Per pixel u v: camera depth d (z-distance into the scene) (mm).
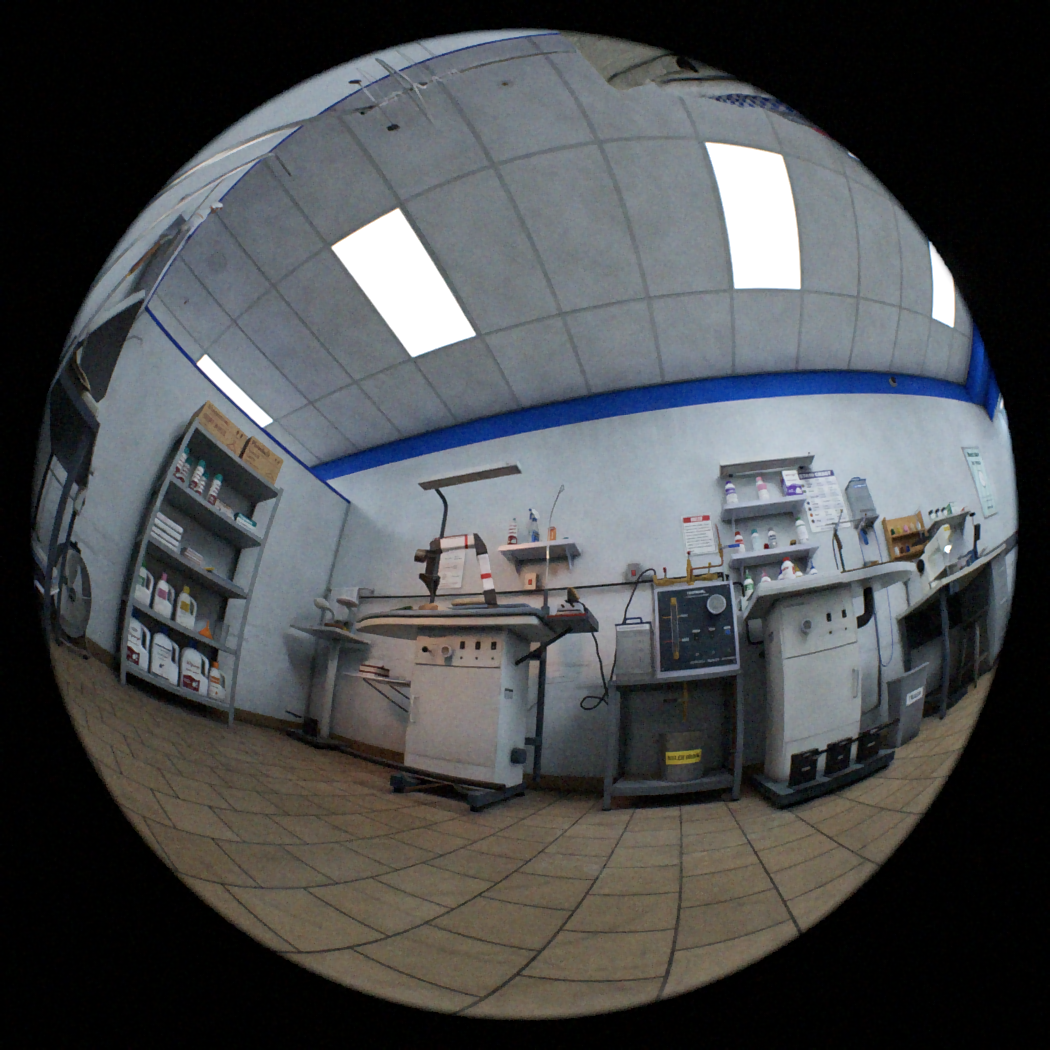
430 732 1636
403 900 431
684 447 2627
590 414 3065
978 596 841
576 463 2890
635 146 1264
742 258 1809
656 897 463
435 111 1062
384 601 2935
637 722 1940
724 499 2347
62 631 556
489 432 3367
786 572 1634
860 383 2245
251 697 2208
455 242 1990
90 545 1046
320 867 465
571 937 332
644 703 1978
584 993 128
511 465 2390
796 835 552
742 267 1872
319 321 2479
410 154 1357
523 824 1162
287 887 308
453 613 1825
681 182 1433
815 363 2405
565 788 1874
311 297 2265
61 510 333
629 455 2760
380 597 2920
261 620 2483
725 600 1672
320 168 1292
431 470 3408
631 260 2030
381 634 2232
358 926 271
